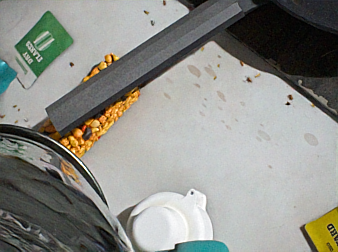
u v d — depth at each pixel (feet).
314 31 1.622
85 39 1.866
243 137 1.639
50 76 1.877
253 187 1.599
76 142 1.735
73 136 1.745
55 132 1.763
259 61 1.672
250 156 1.621
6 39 1.967
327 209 1.524
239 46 1.700
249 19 1.690
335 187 1.530
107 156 1.754
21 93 1.898
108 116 1.725
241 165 1.623
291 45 1.634
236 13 1.542
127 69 1.546
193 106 1.704
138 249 1.569
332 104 1.563
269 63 1.647
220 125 1.667
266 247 1.552
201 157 1.664
